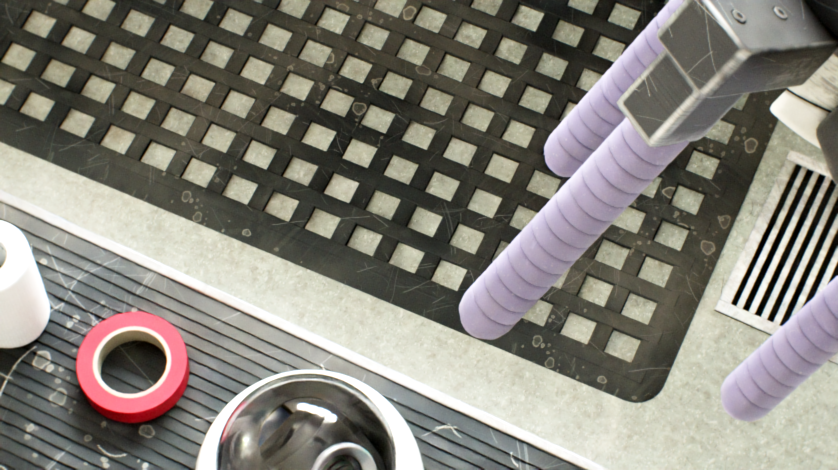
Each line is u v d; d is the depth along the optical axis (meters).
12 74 2.099
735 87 0.511
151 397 1.097
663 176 2.054
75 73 2.101
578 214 0.552
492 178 2.051
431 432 1.107
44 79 2.097
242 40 2.120
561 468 1.099
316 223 2.034
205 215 2.033
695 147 2.069
